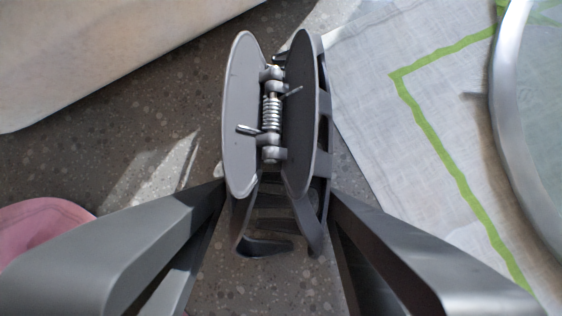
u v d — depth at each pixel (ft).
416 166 0.422
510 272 0.385
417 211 0.409
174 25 0.408
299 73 0.264
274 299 0.403
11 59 0.336
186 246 0.302
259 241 0.401
